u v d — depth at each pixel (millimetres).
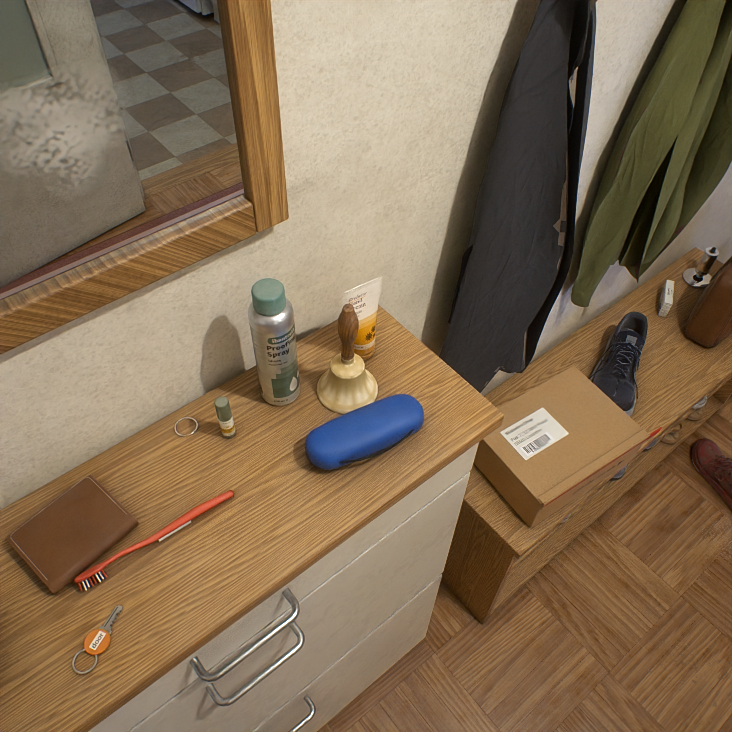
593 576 1785
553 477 1326
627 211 1287
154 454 835
